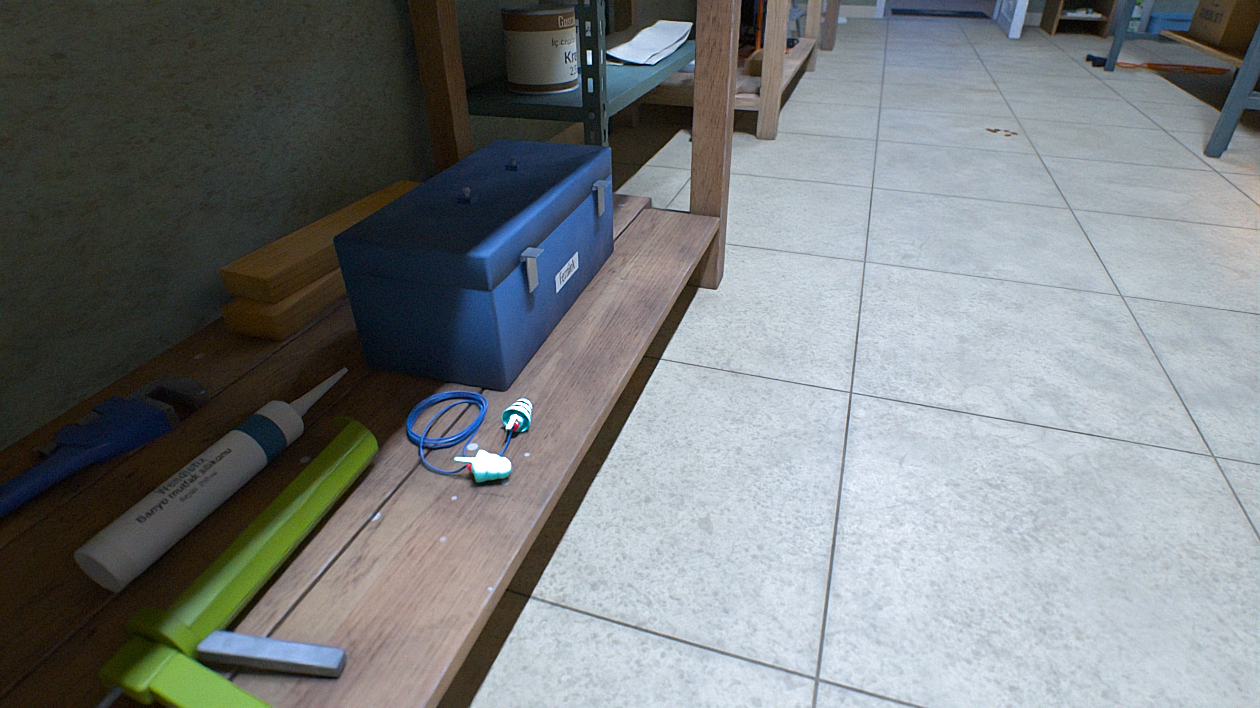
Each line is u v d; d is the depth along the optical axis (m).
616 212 1.228
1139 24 4.143
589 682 0.627
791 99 2.644
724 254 1.300
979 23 4.682
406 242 0.705
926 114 2.437
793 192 1.740
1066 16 4.119
